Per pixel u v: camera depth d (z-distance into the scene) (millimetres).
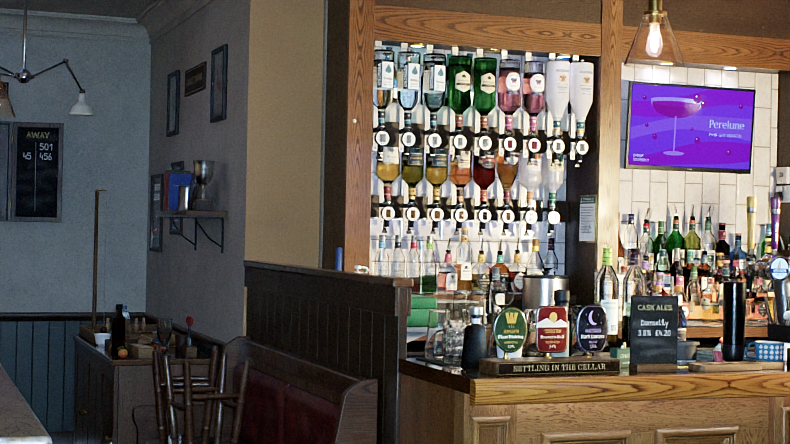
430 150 5893
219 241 6407
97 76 8192
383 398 4231
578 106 6122
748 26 6435
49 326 8094
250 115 5935
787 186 6745
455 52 6001
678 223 6584
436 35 5848
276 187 5979
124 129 8252
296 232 6013
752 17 6443
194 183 6457
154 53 8195
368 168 5732
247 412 5496
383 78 5761
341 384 4409
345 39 5757
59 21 8061
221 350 6260
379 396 4264
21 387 8036
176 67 7520
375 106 5878
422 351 5563
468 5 5909
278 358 5147
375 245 6086
